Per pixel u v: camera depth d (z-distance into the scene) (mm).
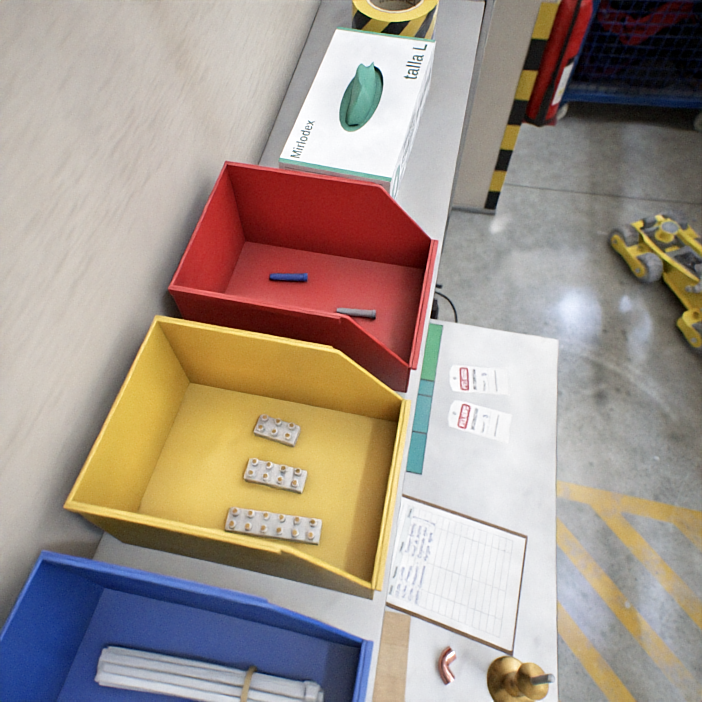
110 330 440
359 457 508
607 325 2586
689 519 2154
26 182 332
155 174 469
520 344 1499
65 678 429
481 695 1111
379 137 631
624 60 2972
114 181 414
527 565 1223
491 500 1292
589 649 1948
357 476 499
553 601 1189
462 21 847
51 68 339
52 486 405
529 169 3102
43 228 350
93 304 412
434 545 1241
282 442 511
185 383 540
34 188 338
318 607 451
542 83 2499
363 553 466
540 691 975
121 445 440
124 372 471
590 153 3145
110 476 433
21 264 337
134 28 413
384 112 652
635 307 2631
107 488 432
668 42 2868
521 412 1400
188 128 514
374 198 545
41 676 398
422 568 1218
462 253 2821
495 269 2765
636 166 3083
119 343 456
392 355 490
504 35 2219
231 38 578
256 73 660
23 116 323
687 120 3241
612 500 2190
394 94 667
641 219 2747
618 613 2001
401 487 497
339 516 482
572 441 2310
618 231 2720
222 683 409
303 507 486
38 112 333
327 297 599
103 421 453
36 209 342
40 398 374
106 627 446
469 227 2907
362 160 614
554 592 1197
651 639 1963
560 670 1919
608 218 2907
